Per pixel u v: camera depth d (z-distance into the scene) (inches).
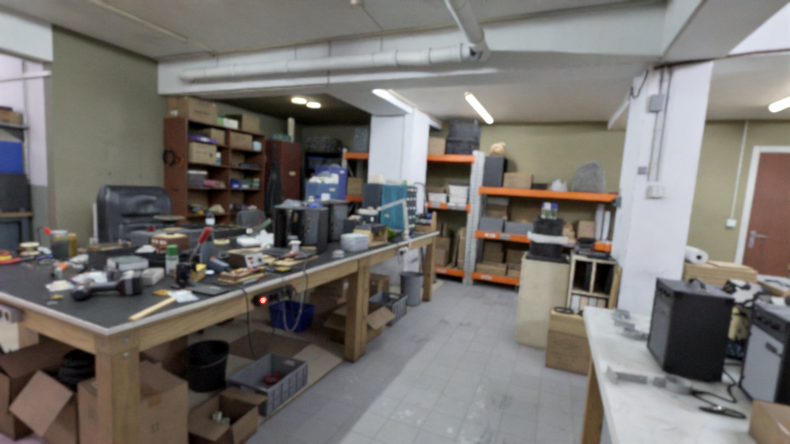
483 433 82.35
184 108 175.45
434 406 91.46
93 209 151.40
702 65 95.88
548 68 109.39
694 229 187.17
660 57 98.38
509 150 219.94
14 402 67.91
